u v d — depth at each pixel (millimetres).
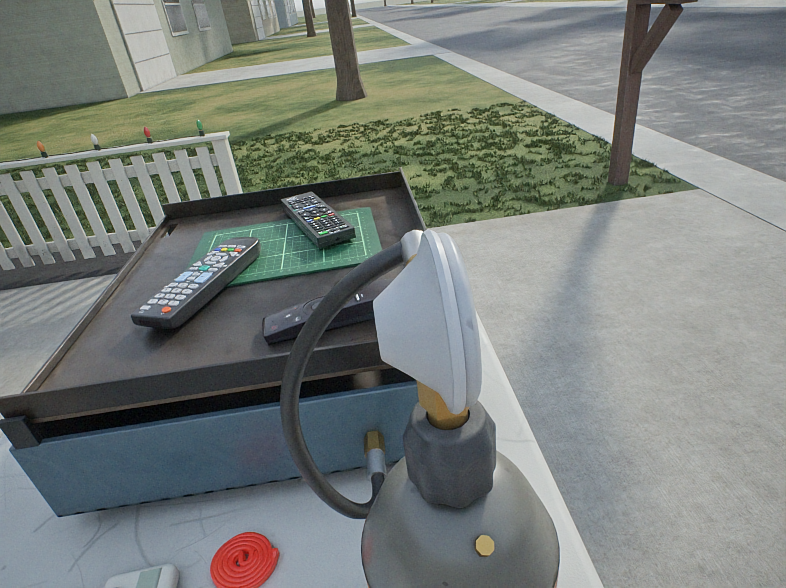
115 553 437
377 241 616
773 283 1966
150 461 426
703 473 1273
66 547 447
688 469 1288
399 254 238
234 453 432
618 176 3032
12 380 1967
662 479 1272
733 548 1104
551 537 237
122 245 2848
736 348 1664
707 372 1583
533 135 4225
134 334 495
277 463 444
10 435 396
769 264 2088
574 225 2622
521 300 2059
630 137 2917
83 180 2660
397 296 171
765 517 1157
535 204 2942
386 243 615
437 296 157
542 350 1767
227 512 460
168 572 397
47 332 2263
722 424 1400
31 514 483
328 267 569
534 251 2420
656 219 2576
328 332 460
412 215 672
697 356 1652
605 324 1857
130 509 475
